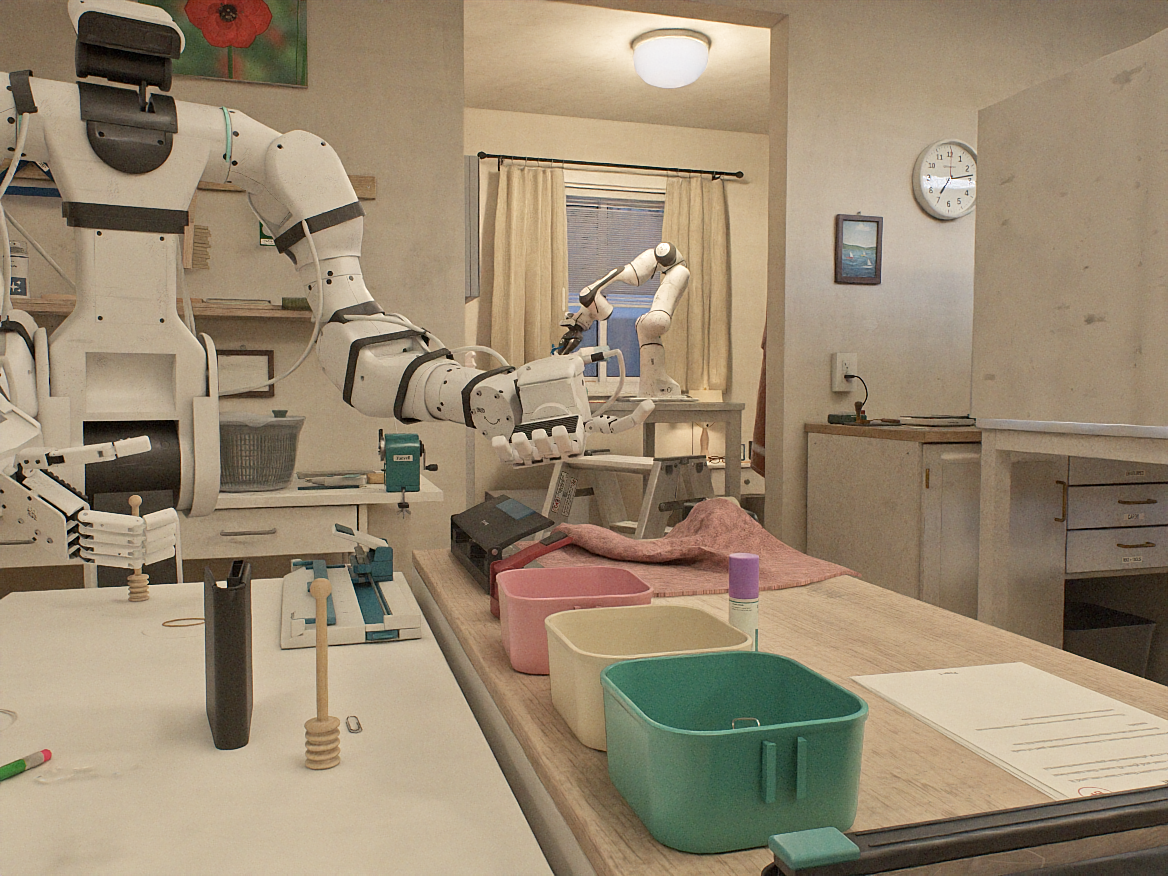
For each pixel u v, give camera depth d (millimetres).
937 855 350
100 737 592
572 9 3527
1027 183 2031
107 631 851
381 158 2502
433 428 2579
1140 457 1796
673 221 5005
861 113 2912
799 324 2887
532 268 4779
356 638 808
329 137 2461
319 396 2488
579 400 1099
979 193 2193
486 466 4877
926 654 712
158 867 431
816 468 2843
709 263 5109
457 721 622
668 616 632
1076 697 608
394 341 1337
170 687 692
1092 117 1865
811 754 411
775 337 2932
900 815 442
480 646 731
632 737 433
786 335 2877
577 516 3942
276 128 2422
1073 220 1922
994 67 3044
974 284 2214
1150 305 1731
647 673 504
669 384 4202
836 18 2870
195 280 2385
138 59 1213
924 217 2997
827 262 2904
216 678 572
